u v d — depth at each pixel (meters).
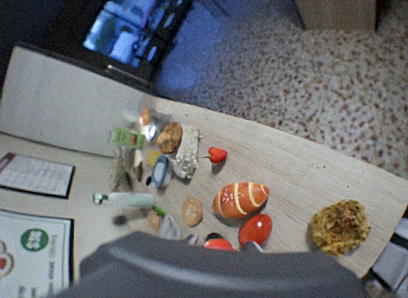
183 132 0.411
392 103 0.508
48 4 1.396
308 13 0.836
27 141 0.652
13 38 0.991
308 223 0.192
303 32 1.056
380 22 0.497
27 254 0.201
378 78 0.579
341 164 0.175
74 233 0.388
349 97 0.748
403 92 0.441
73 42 2.509
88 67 0.783
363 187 0.143
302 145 0.231
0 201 0.253
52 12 1.690
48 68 0.614
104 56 3.139
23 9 0.861
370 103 0.630
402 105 0.451
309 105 0.979
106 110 0.964
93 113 0.911
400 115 0.464
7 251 0.157
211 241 0.101
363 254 0.114
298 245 0.192
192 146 0.409
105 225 0.508
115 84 0.940
